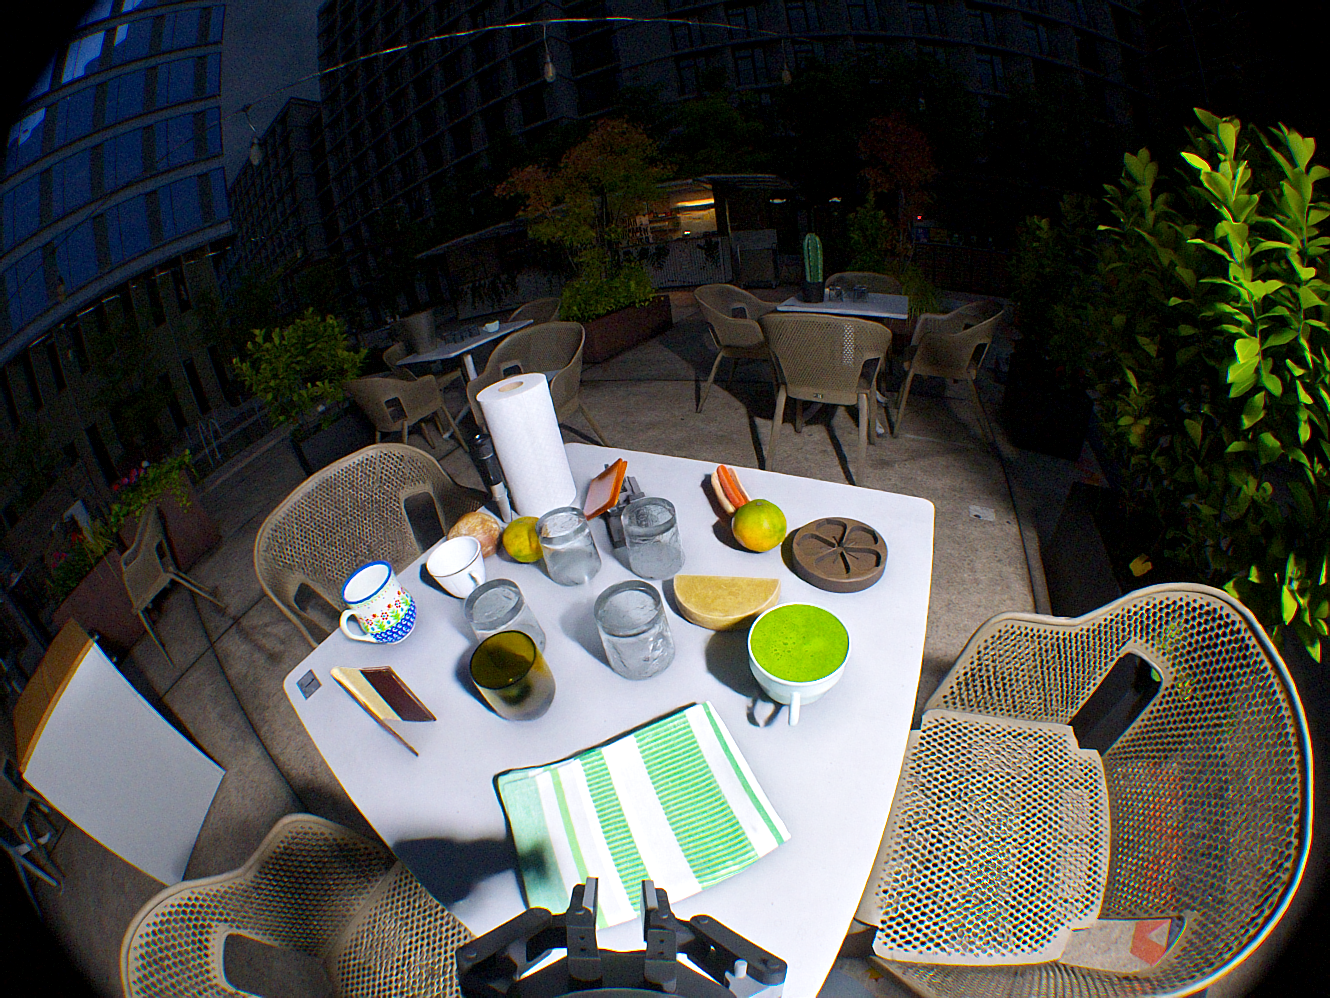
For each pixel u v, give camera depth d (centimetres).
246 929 20.0
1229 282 22.5
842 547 58.2
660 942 12.0
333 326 308.8
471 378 305.1
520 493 74.4
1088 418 172.7
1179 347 58.2
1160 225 46.7
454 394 439.9
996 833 41.9
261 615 167.2
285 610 71.5
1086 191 247.6
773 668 38.6
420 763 38.5
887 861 44.1
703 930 13.3
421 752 39.7
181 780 65.2
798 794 33.4
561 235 378.4
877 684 41.6
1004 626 54.4
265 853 30.1
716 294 275.2
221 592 187.2
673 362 403.1
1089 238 275.4
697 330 508.8
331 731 41.1
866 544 57.8
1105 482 167.7
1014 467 193.3
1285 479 108.2
